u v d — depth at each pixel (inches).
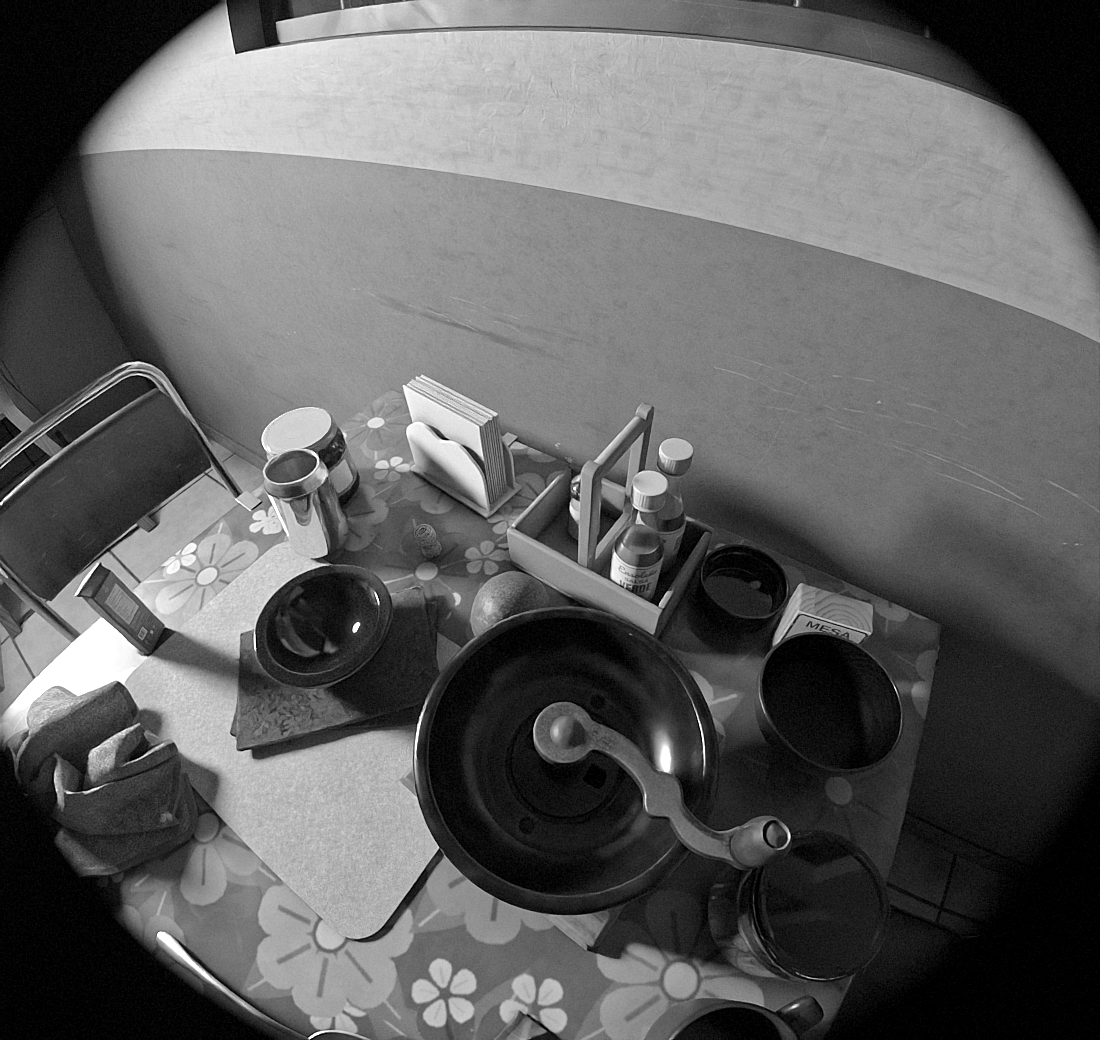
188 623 20.91
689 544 22.33
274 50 23.77
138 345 67.86
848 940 9.94
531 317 27.05
